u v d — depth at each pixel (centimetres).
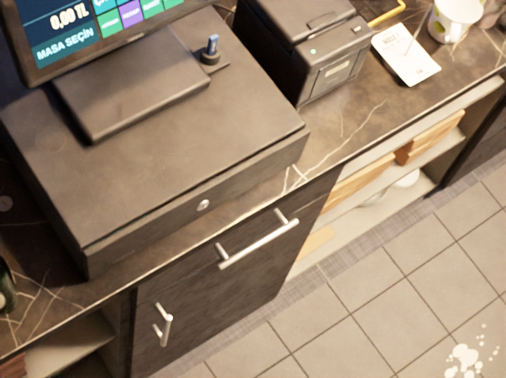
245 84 138.1
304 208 165.6
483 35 165.5
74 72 131.6
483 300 241.0
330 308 233.1
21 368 159.4
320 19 141.5
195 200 129.3
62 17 114.6
